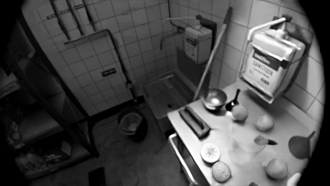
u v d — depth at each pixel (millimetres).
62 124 1104
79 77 1477
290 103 626
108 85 1682
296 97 603
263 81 603
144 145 1603
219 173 490
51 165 1392
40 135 1073
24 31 979
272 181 459
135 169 1421
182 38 1447
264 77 590
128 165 1460
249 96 767
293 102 621
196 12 1076
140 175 1372
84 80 1520
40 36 1103
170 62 1857
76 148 1520
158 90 1899
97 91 1668
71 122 1769
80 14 1148
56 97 1396
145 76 1826
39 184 1360
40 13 1005
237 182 485
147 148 1572
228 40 893
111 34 1316
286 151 524
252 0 630
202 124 601
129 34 1433
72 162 1437
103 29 1257
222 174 486
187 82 1613
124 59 1572
